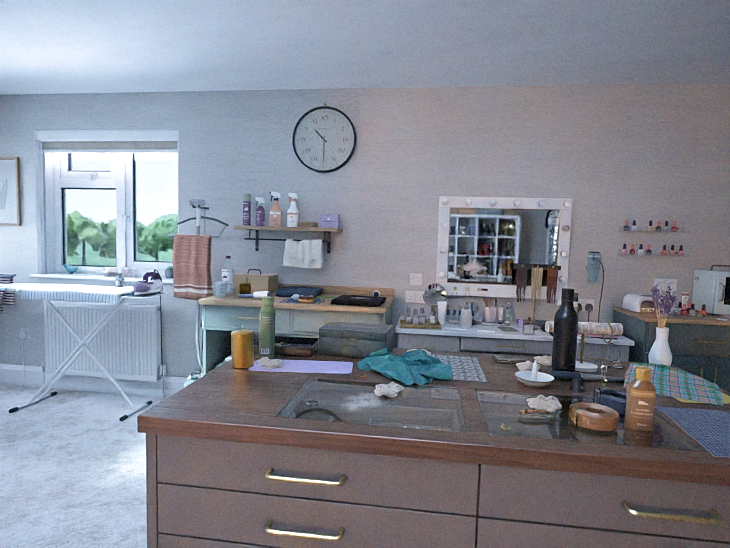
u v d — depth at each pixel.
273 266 3.495
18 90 3.579
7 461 2.580
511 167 3.208
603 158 3.122
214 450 1.014
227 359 3.090
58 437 2.902
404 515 0.965
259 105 3.421
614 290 3.173
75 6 2.223
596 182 3.139
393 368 1.378
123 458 2.657
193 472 1.025
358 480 0.974
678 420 1.077
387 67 2.900
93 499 2.238
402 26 2.340
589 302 3.193
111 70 3.087
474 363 1.540
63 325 3.676
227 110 3.457
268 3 2.147
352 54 2.712
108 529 2.014
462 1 2.080
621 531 0.912
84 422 3.144
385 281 3.386
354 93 3.319
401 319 3.201
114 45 2.674
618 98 3.083
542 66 2.809
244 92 3.430
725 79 2.926
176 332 3.643
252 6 2.179
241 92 3.433
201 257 3.259
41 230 3.785
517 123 3.182
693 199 3.064
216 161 3.497
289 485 0.996
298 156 3.372
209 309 2.950
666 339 1.511
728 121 3.002
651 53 2.572
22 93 3.655
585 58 2.669
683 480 0.870
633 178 3.106
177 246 3.266
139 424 1.018
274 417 1.030
